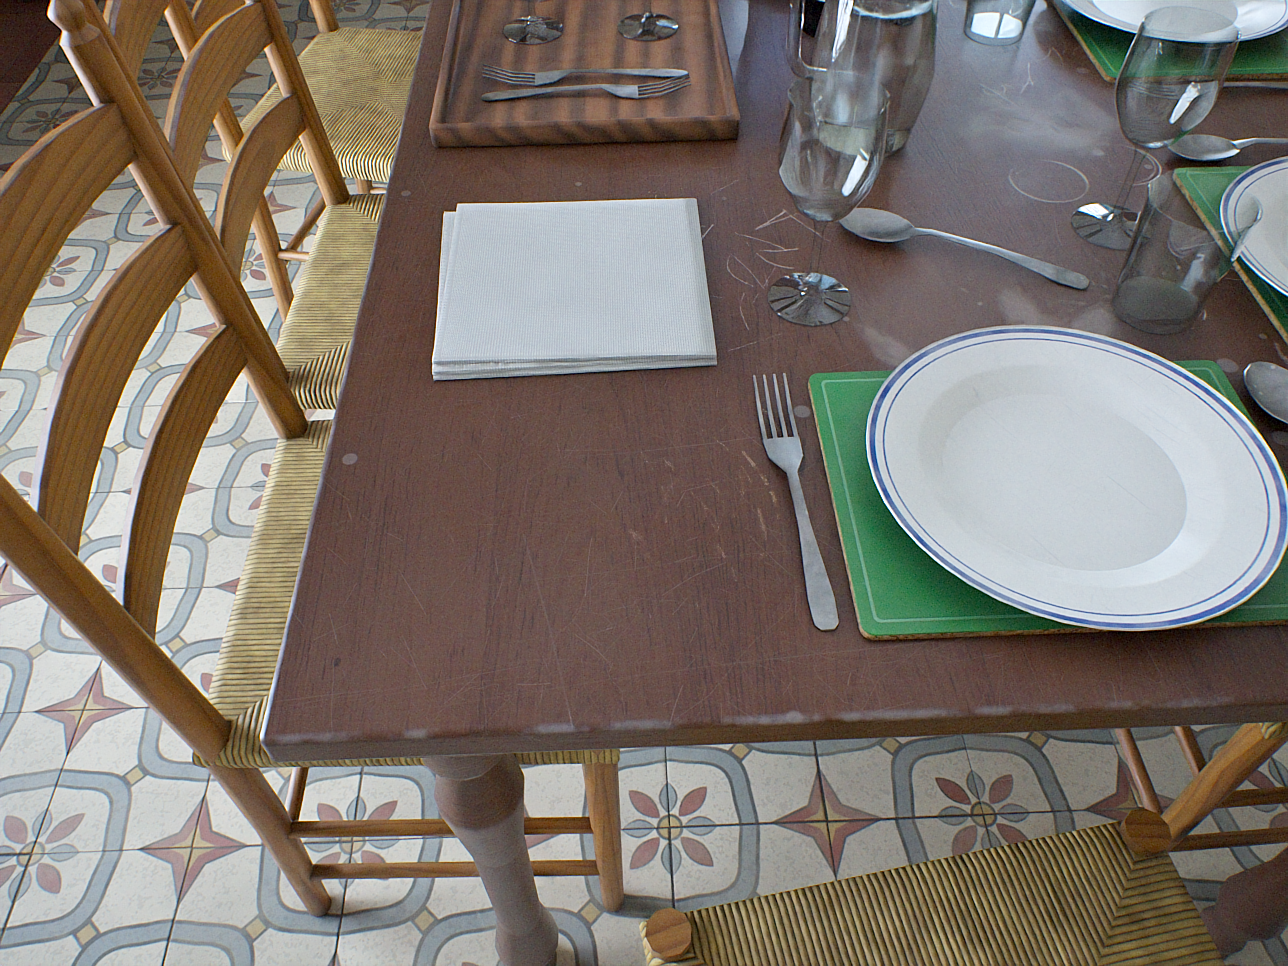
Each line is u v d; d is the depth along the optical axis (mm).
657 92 968
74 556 696
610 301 757
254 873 1238
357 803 1296
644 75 981
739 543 613
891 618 569
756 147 909
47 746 1352
